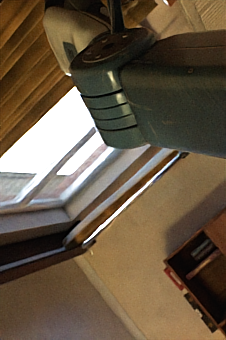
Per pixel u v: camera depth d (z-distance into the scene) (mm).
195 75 262
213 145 286
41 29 930
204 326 3412
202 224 3442
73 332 2992
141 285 3609
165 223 3551
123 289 3665
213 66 257
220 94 252
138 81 299
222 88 249
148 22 1643
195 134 291
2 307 2631
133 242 3646
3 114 1098
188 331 3456
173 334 3499
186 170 3501
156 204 3584
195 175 3474
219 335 3368
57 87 1221
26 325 2677
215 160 3420
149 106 305
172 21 1773
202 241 3415
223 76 247
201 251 3415
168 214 3544
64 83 1215
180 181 3516
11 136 1261
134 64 310
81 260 3795
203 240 3412
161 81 283
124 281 3664
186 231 3486
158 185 3582
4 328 2513
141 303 3604
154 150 3294
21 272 2452
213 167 3424
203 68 261
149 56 310
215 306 3267
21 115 1159
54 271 3390
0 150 1273
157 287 3559
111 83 327
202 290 3315
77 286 3488
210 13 1818
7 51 925
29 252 2791
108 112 345
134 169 3345
